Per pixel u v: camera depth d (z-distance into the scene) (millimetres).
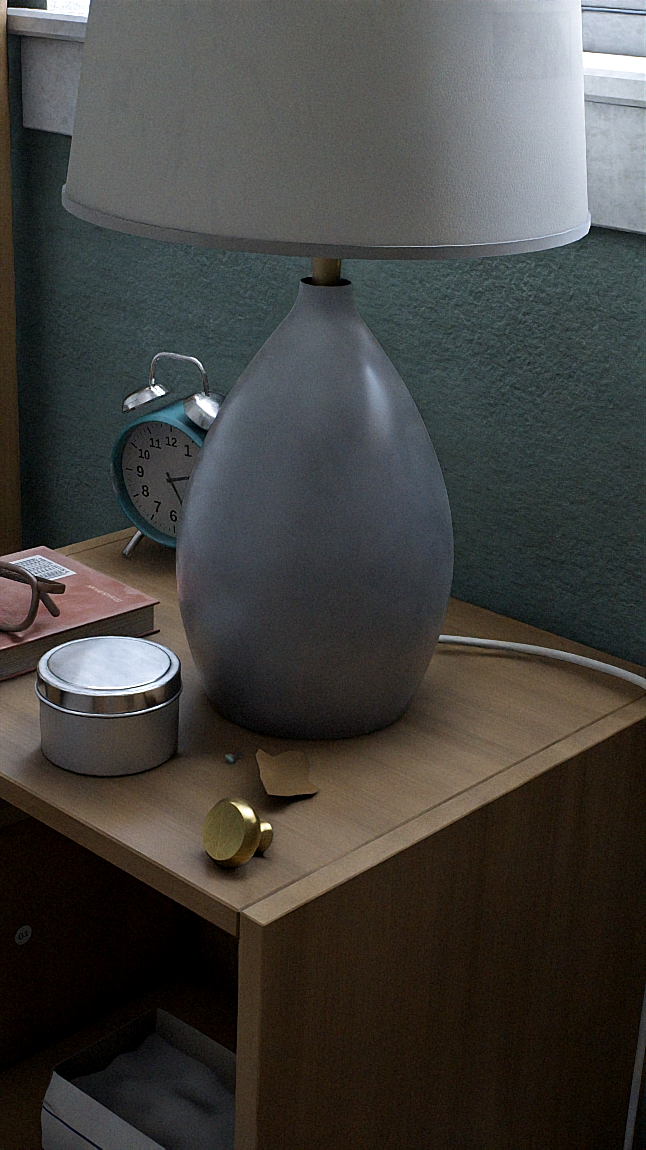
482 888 899
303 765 906
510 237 786
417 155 753
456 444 1153
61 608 1044
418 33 740
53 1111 1182
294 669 902
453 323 1129
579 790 949
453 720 968
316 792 880
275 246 757
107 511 1444
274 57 739
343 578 881
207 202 763
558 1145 1061
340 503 875
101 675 886
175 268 1308
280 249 757
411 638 917
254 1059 791
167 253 1310
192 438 1126
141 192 782
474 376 1127
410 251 761
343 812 861
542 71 783
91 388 1418
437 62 745
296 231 755
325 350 885
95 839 838
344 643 895
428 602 917
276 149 748
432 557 911
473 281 1108
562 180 811
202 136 758
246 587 890
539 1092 1020
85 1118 1160
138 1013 1368
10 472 1455
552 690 1012
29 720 945
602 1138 1109
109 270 1363
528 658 1055
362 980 836
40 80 1343
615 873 1013
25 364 1474
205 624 918
